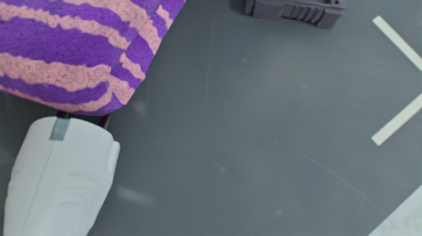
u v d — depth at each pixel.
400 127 0.168
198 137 0.162
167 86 0.168
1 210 0.151
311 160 0.162
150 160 0.159
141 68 0.156
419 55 0.178
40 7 0.130
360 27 0.181
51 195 0.111
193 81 0.169
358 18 0.182
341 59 0.175
